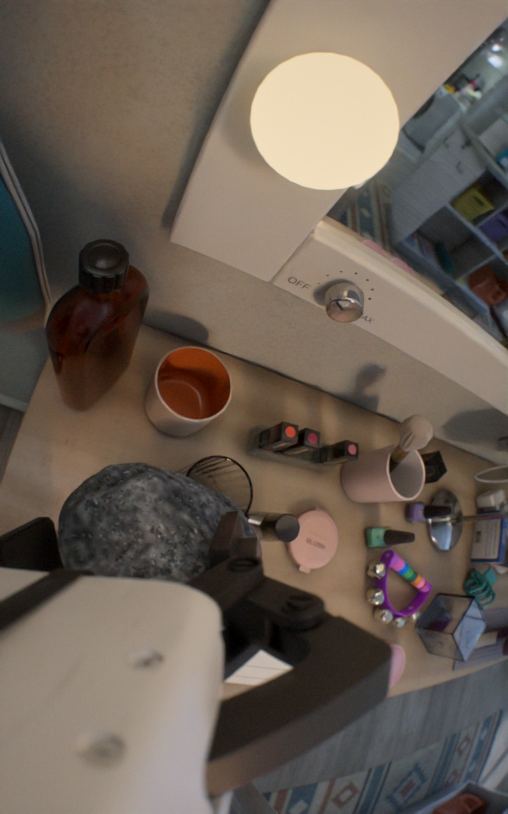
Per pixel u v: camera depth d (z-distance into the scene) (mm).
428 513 452
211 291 350
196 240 242
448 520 502
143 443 379
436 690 1240
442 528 498
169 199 250
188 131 192
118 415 377
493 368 297
